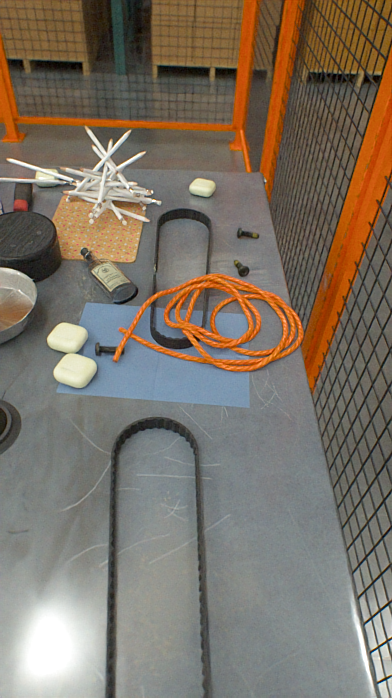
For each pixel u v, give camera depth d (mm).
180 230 882
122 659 419
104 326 701
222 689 407
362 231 1002
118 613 443
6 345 668
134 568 471
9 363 645
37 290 750
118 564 473
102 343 677
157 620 441
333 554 489
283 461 560
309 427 594
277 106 1893
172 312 728
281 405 616
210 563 478
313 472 552
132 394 618
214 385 633
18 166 1024
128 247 834
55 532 492
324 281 1179
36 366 644
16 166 1024
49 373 636
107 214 903
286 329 703
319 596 461
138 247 840
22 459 548
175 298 733
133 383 630
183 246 848
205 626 421
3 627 432
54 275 777
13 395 609
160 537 493
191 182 1008
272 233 888
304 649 430
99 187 946
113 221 888
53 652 420
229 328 709
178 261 817
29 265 732
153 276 754
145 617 442
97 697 400
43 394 612
